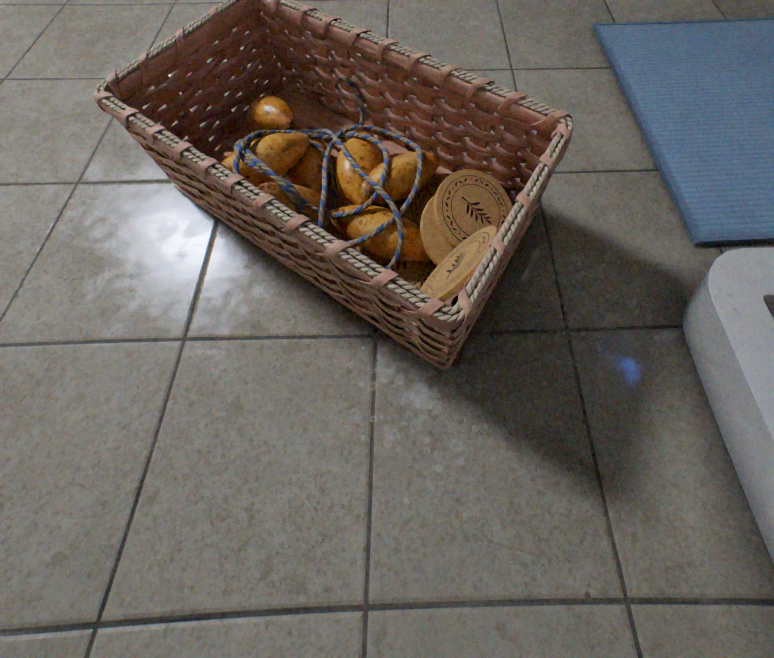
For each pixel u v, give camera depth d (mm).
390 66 464
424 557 338
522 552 339
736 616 322
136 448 380
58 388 408
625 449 379
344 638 313
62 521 352
